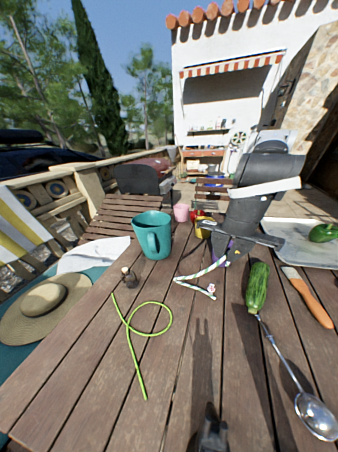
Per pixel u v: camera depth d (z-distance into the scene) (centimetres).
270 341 30.3
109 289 44.3
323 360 28.4
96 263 98.5
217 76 291.7
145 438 22.0
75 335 34.2
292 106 222.9
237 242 27.7
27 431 23.1
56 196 110.2
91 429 22.9
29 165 334.2
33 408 25.1
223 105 318.8
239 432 22.1
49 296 70.7
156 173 126.0
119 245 112.5
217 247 31.8
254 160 19.3
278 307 37.4
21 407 25.2
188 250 57.7
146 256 54.7
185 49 278.1
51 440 22.3
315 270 46.5
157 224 54.1
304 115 223.5
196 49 274.7
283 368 27.7
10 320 69.0
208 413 20.1
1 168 265.1
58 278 88.6
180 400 25.0
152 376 27.7
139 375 27.7
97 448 21.5
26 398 26.1
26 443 22.2
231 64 244.4
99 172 145.4
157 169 127.7
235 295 40.7
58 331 35.1
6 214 82.1
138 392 26.0
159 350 31.0
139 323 35.8
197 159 388.2
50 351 31.8
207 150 346.5
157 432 22.4
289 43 245.4
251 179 20.3
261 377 26.9
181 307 38.6
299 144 252.6
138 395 25.7
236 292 41.5
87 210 143.5
